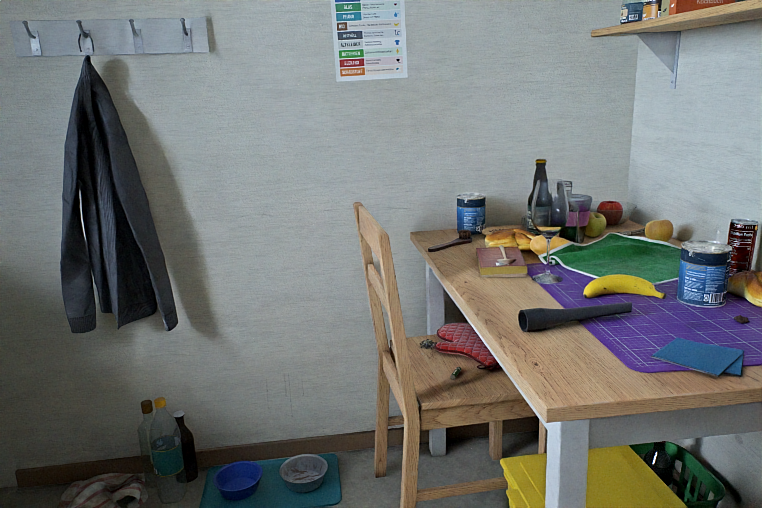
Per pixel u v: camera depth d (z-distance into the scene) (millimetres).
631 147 1964
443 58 1822
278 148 1827
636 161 1941
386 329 2021
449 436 2138
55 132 1738
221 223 1862
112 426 1985
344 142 1847
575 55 1870
